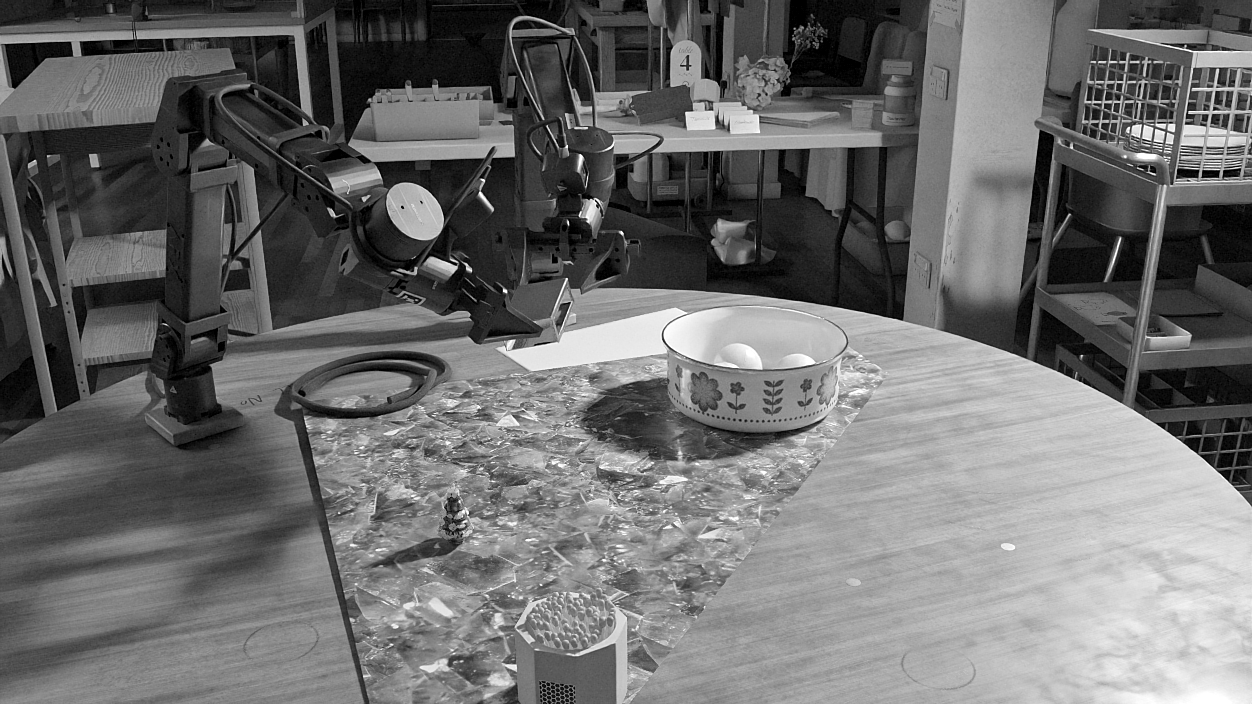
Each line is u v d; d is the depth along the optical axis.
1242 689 0.937
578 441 1.402
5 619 1.059
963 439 1.399
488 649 1.009
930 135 3.100
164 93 1.207
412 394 1.525
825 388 1.422
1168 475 1.300
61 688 0.962
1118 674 0.961
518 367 1.643
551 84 1.514
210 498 1.283
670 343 1.518
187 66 2.895
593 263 1.278
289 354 1.705
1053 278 4.236
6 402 3.352
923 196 3.174
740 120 3.295
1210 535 1.172
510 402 1.512
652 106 3.387
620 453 1.371
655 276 3.999
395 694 0.951
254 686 0.965
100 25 5.118
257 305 3.077
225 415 1.450
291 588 1.108
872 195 5.299
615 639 0.901
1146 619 1.036
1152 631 1.018
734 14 5.319
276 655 1.006
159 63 2.963
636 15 5.525
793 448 1.382
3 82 5.167
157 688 0.962
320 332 1.793
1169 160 2.298
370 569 1.132
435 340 1.752
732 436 1.414
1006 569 1.121
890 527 1.202
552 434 1.421
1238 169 2.374
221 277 1.366
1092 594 1.076
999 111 2.941
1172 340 2.338
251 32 5.213
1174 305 2.603
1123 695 0.935
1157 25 6.289
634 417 1.467
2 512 1.255
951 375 1.591
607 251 1.288
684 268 4.066
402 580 1.113
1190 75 2.118
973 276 3.101
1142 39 2.486
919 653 0.997
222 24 5.177
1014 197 3.033
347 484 1.298
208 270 1.341
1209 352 2.316
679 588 1.100
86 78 2.715
